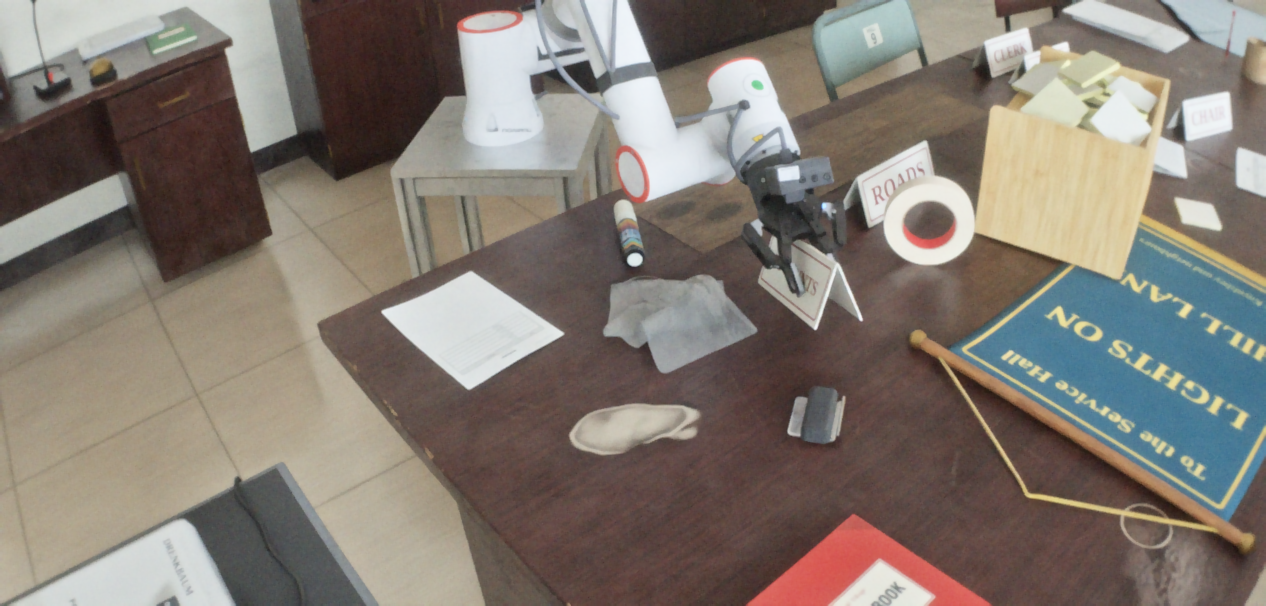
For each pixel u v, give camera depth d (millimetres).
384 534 1877
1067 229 1196
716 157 1212
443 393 1084
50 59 2586
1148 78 1296
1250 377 990
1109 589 773
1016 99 1295
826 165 1020
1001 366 1046
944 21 4375
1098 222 1158
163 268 2611
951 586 782
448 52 3215
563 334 1164
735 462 965
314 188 3206
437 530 1882
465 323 1194
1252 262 1203
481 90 1563
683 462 970
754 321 1162
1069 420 955
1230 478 859
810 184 1021
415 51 3128
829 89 2023
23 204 2715
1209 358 1029
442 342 1163
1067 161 1146
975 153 1516
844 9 2048
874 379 1056
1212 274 1181
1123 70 1320
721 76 1148
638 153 1170
